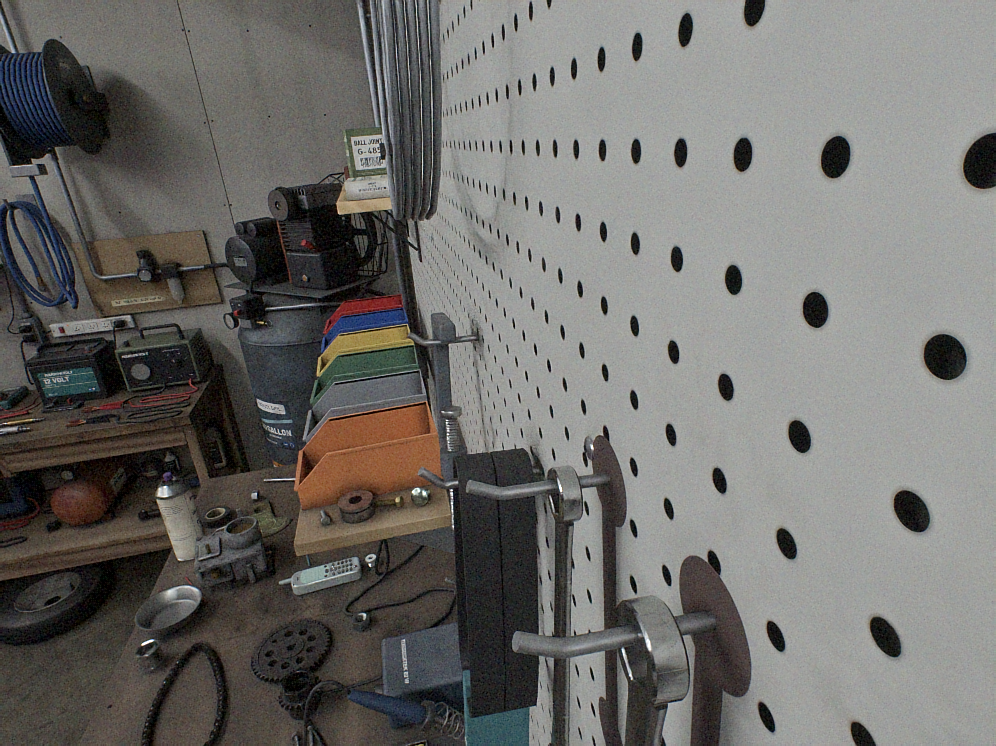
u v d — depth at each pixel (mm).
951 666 90
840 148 103
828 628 117
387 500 755
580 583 303
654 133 154
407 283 2622
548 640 154
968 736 90
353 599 1131
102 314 2454
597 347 222
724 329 136
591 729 330
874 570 102
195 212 2405
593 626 291
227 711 939
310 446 849
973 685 87
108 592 2636
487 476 342
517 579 356
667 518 184
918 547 93
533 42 242
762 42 109
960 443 83
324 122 2383
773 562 131
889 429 94
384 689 864
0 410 2323
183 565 1281
